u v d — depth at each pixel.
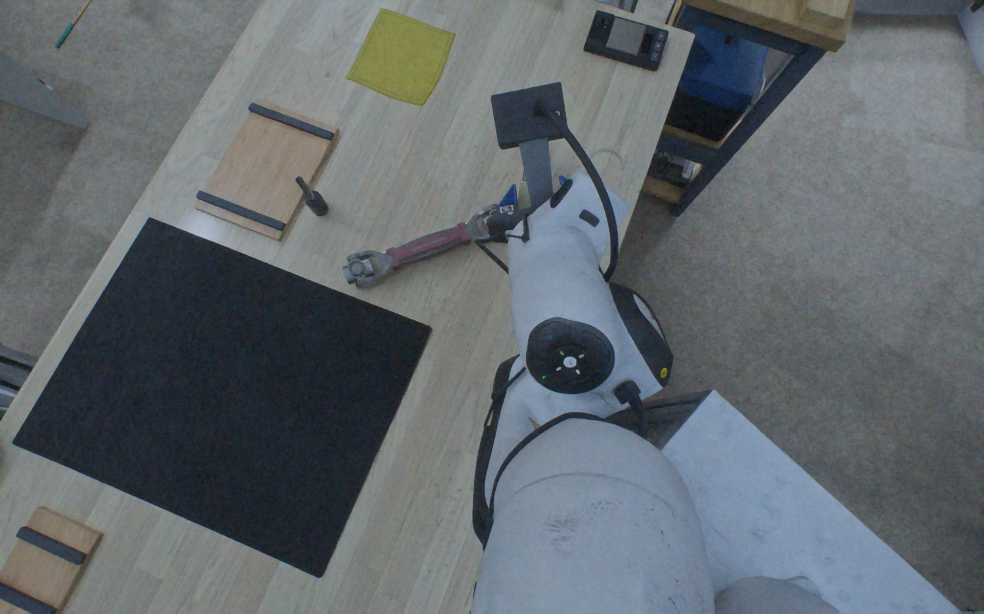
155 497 0.663
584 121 0.816
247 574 0.646
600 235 0.498
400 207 0.774
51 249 1.544
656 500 0.238
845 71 1.746
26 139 1.635
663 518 0.229
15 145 1.629
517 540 0.223
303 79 0.828
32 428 0.682
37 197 1.586
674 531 0.226
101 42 1.731
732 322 1.519
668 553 0.213
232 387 0.699
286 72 0.831
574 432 0.289
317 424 0.689
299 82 0.826
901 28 1.794
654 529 0.220
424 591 0.644
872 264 1.571
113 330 0.717
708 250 1.575
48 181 1.600
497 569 0.218
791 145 1.671
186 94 1.685
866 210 1.616
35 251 1.542
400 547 0.656
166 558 0.649
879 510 1.393
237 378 0.702
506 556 0.220
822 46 0.885
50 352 0.712
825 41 0.875
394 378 0.706
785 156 1.660
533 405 0.483
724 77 1.138
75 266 1.532
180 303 0.728
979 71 1.754
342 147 0.798
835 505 0.677
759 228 1.596
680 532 0.229
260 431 0.685
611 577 0.194
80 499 0.665
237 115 0.810
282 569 0.648
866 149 1.671
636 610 0.185
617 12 0.870
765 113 1.083
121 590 0.639
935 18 1.807
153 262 0.742
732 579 0.653
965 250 1.587
